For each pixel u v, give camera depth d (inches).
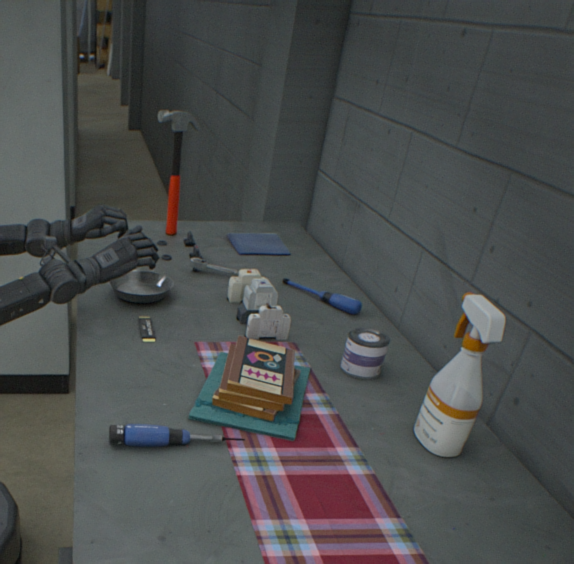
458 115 48.14
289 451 38.99
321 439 40.13
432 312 51.93
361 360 45.86
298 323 54.37
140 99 307.41
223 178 129.23
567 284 37.39
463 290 47.66
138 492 35.50
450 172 49.24
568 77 37.21
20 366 104.66
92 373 46.41
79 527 33.07
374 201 62.15
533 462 40.34
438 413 37.99
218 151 133.84
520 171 41.35
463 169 47.55
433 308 51.77
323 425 41.45
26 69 79.57
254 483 36.35
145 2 284.48
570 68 37.05
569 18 37.10
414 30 54.44
